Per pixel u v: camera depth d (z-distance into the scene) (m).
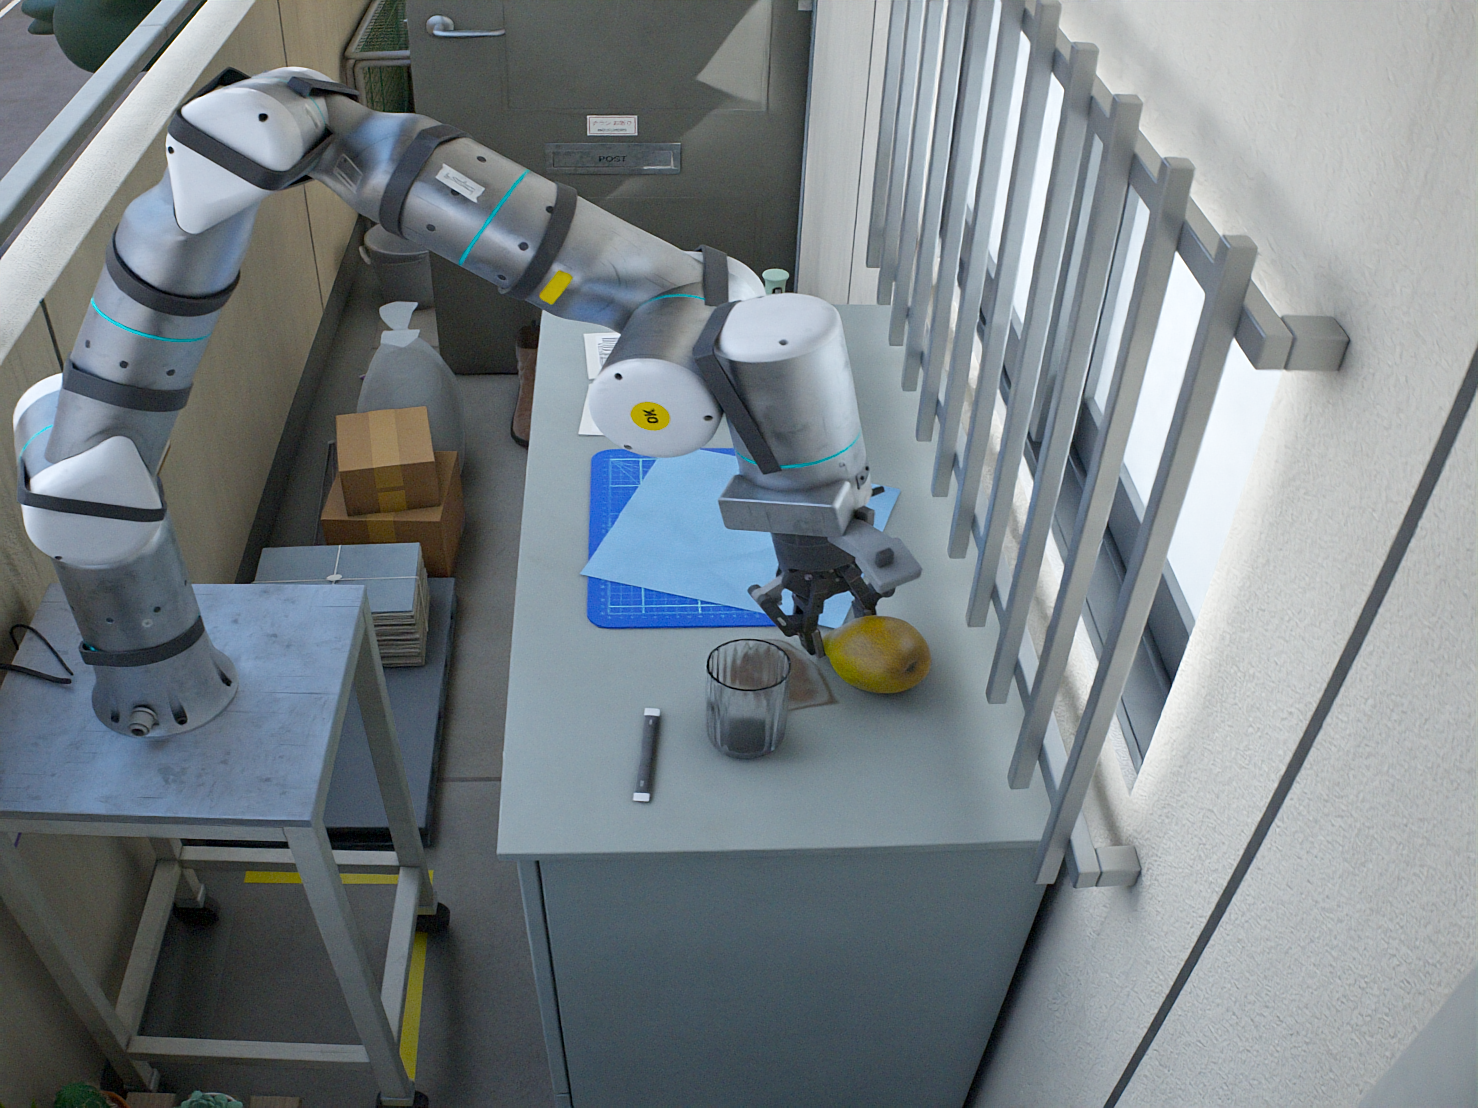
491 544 2.995
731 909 1.245
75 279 1.882
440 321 3.382
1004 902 1.263
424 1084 2.018
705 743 1.257
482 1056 2.061
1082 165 1.236
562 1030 1.394
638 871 1.197
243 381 2.771
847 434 1.147
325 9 3.397
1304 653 0.782
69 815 1.435
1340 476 0.735
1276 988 0.806
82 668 1.598
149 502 1.259
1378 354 0.688
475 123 3.024
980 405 1.287
